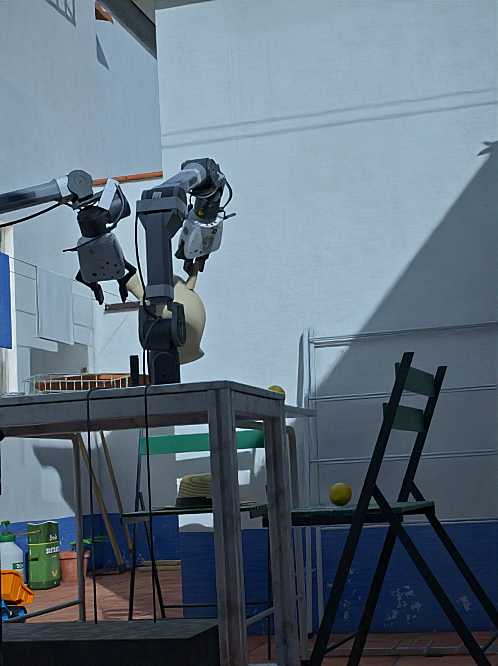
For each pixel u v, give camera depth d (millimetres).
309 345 3976
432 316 3872
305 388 3871
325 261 3993
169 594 5542
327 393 3941
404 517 3826
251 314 4045
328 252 3993
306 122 4066
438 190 3912
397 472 3848
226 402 2034
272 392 2352
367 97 4015
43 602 5492
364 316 3935
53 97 7471
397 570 3813
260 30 4150
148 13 4455
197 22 4221
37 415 2130
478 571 3742
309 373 3966
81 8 8068
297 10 4120
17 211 6821
